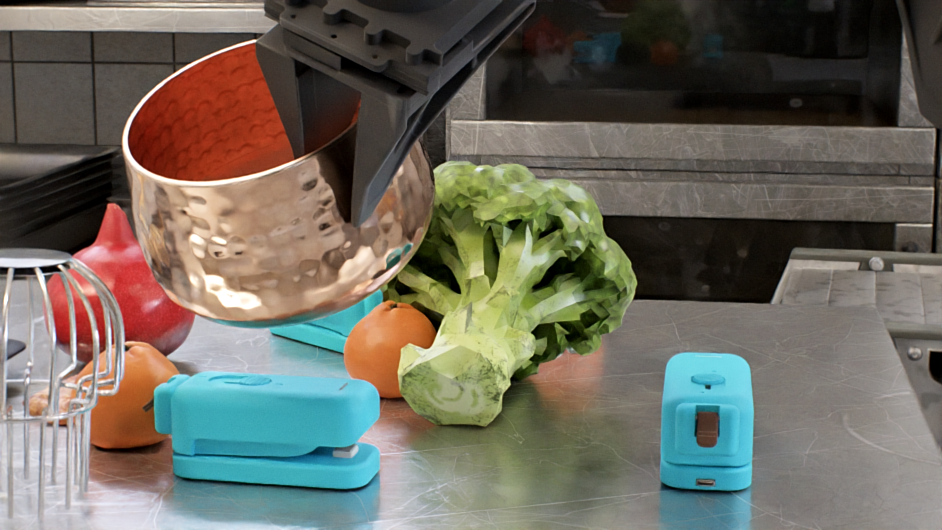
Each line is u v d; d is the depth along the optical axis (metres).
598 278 1.000
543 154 2.371
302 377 0.849
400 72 0.662
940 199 2.310
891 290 1.911
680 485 0.821
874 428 0.927
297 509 0.794
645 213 2.366
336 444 0.815
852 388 1.009
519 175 0.991
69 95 3.116
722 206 2.350
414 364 0.915
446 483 0.832
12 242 2.585
